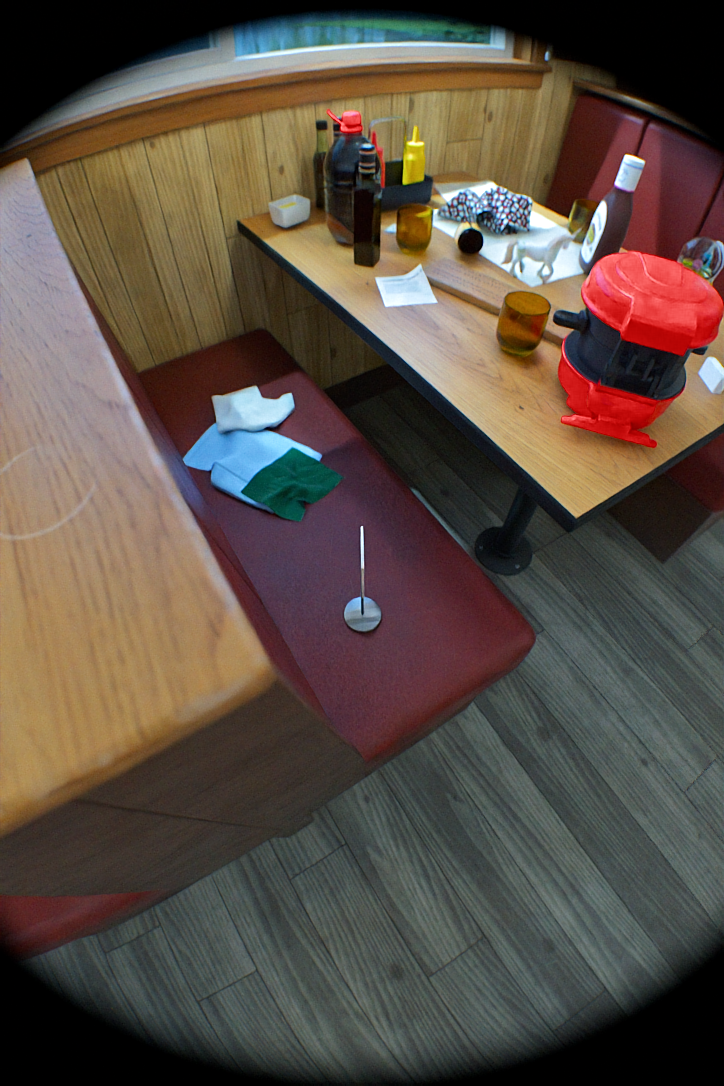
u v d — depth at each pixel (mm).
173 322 1222
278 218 1046
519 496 1212
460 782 1099
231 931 929
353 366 1692
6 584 233
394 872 996
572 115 1287
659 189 1195
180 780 274
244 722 257
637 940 894
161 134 877
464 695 792
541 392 727
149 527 252
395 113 1090
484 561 1424
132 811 272
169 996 848
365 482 1013
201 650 214
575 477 630
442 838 1033
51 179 825
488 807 1067
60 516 256
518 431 679
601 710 1185
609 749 1130
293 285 1331
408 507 975
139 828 307
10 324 373
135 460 279
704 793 1060
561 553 1447
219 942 916
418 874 993
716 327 538
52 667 209
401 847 1024
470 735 1158
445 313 849
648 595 1364
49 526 253
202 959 895
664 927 903
